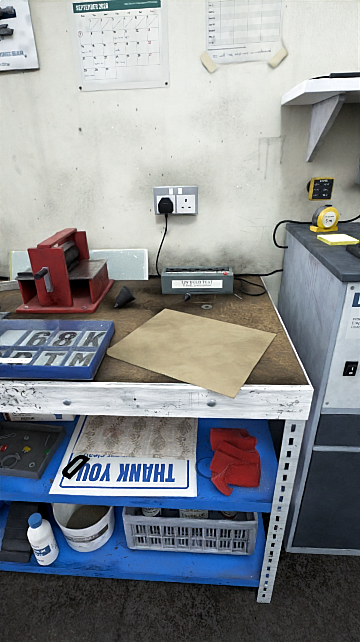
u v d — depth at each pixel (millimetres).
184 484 870
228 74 970
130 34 942
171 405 684
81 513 1176
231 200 1127
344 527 1044
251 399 663
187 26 926
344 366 776
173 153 1075
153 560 1035
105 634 968
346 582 1064
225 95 994
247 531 972
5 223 1216
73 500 859
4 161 1120
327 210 962
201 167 1088
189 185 1115
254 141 1043
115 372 718
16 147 1098
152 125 1043
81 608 1027
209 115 1020
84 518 1150
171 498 836
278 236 1171
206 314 954
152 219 1174
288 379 676
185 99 1005
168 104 1014
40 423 1086
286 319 1130
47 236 1228
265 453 950
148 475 898
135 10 916
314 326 848
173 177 1107
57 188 1148
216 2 897
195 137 1050
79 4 918
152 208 1157
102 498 847
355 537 1063
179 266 1153
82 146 1083
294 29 913
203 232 1182
